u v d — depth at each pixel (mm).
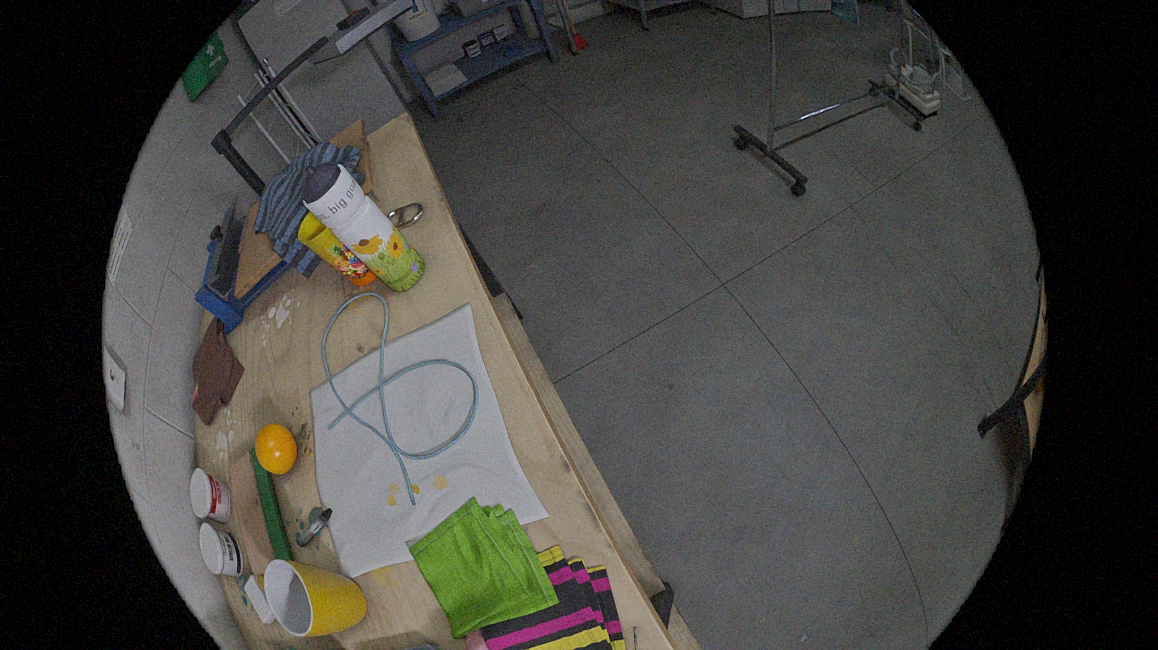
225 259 596
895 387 1078
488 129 2158
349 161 574
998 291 1038
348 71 1793
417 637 343
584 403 1329
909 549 834
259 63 1452
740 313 1333
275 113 1494
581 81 2189
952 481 865
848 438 1065
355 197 421
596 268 1547
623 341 1392
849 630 783
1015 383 857
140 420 393
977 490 793
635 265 1513
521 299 1565
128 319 420
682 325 1366
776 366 1226
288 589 320
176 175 686
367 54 1772
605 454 1241
